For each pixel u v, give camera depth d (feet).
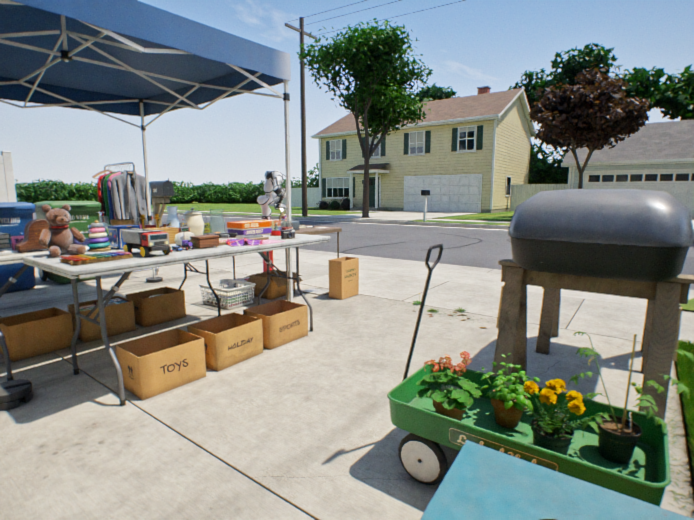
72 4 6.713
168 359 7.202
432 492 4.749
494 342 9.642
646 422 4.476
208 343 8.116
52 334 9.071
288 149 11.190
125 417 6.371
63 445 5.616
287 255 12.501
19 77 12.359
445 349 9.226
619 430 4.276
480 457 3.864
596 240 4.859
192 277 17.477
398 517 4.375
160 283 16.283
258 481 4.948
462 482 3.612
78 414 6.440
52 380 7.635
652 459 4.240
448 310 12.357
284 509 4.494
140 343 7.718
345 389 7.337
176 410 6.599
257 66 9.982
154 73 13.202
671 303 5.163
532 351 9.062
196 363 7.657
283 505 4.554
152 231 7.068
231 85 12.419
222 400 6.936
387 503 4.581
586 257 5.006
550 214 5.206
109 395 7.079
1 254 7.218
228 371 8.094
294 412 6.554
